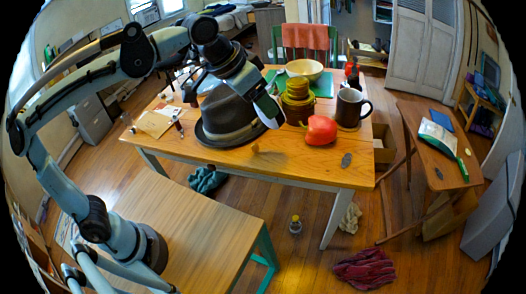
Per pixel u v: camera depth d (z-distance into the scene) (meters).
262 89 0.346
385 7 1.570
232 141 0.609
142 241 0.370
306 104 0.565
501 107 0.787
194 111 0.760
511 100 0.352
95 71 0.170
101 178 1.608
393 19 1.408
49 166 0.173
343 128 0.583
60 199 0.195
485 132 1.185
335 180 0.473
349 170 0.486
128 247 0.329
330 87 0.747
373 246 0.956
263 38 2.409
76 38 1.466
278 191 1.325
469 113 1.410
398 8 1.290
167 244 0.457
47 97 0.133
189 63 0.960
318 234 1.081
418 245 0.865
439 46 1.323
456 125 0.625
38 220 1.133
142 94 2.747
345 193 0.552
